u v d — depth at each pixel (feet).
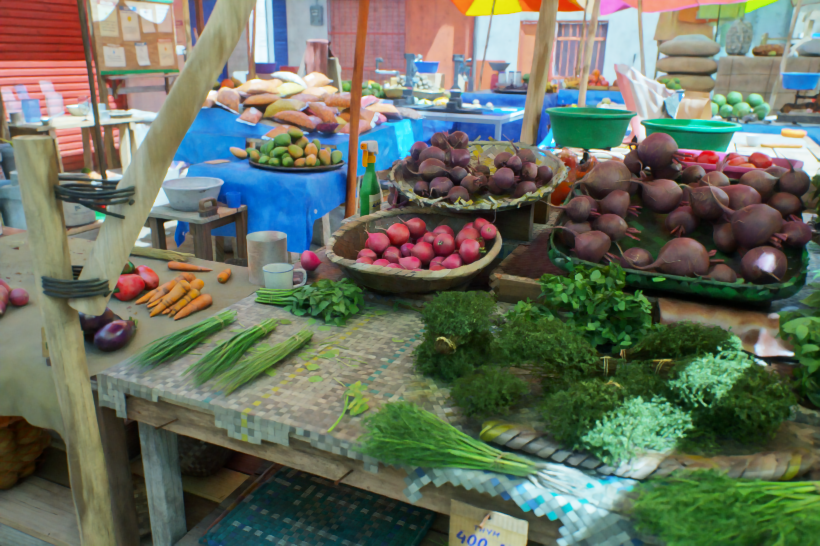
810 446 3.237
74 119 16.149
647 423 2.961
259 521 4.409
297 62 43.069
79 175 13.484
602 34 35.643
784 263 4.179
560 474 2.954
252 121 12.768
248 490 4.702
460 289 4.879
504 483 2.907
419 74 24.990
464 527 3.059
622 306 3.962
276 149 10.909
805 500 2.725
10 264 5.843
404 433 3.056
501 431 3.123
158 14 21.307
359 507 4.558
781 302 4.354
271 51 31.629
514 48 37.241
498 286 4.846
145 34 20.946
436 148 5.730
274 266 5.138
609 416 2.981
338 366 3.947
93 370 3.976
